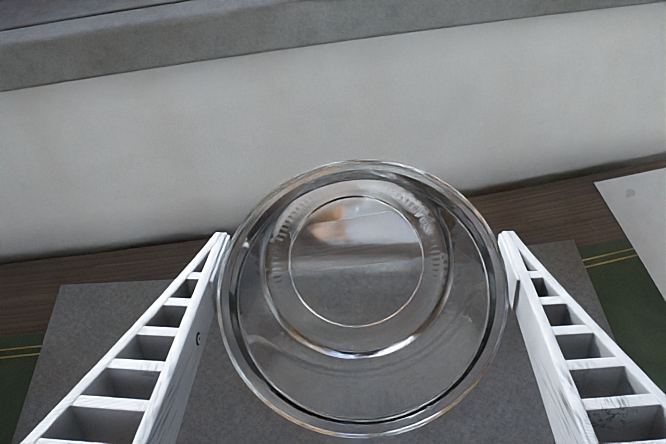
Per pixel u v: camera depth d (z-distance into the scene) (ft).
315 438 1.371
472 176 2.014
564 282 1.688
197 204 1.884
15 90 1.510
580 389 0.443
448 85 1.748
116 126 1.642
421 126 1.831
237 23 1.397
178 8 1.402
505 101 1.825
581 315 0.496
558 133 1.956
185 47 1.412
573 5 1.522
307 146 1.805
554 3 1.508
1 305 1.712
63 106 1.569
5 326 1.651
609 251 1.770
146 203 1.846
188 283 0.560
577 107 1.896
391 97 1.741
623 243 1.789
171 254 1.864
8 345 1.598
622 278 1.687
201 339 0.521
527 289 0.537
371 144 1.843
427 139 1.870
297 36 1.447
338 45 1.600
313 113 1.730
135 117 1.634
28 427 1.396
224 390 1.481
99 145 1.673
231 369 1.530
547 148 1.993
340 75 1.662
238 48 1.440
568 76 1.805
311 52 1.599
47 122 1.592
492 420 1.379
